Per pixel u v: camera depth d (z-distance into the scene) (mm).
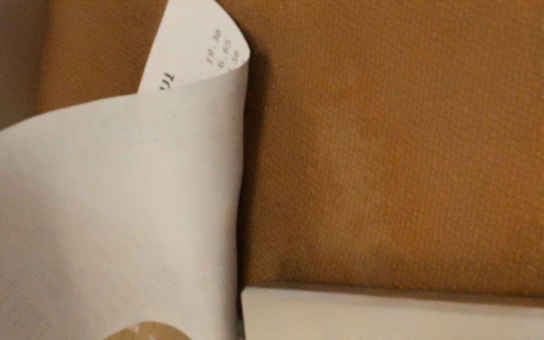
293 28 211
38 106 284
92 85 263
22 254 240
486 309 172
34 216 236
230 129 212
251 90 222
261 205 221
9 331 241
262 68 219
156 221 224
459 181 184
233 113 212
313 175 210
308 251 213
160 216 222
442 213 188
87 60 264
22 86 275
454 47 183
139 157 217
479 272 183
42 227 238
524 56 173
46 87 280
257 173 222
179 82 237
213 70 228
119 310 254
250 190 223
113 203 230
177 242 221
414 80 190
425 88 188
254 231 224
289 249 217
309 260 213
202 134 210
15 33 266
